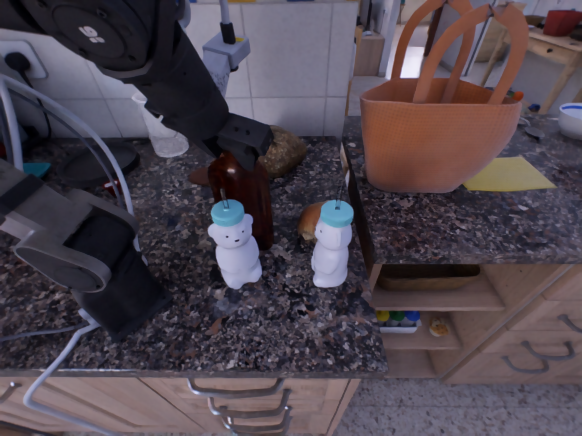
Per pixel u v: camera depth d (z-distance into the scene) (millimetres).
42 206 286
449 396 1087
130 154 706
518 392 1095
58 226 290
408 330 886
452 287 715
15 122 318
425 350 1105
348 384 515
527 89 2854
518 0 4403
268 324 385
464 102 582
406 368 1057
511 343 785
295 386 536
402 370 1052
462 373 947
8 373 354
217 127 271
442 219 524
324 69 681
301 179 643
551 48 2270
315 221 464
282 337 372
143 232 521
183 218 549
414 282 660
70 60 672
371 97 557
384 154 508
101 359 354
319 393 563
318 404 642
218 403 638
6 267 464
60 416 377
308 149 746
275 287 429
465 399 1079
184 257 475
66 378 503
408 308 697
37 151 755
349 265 459
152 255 479
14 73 685
